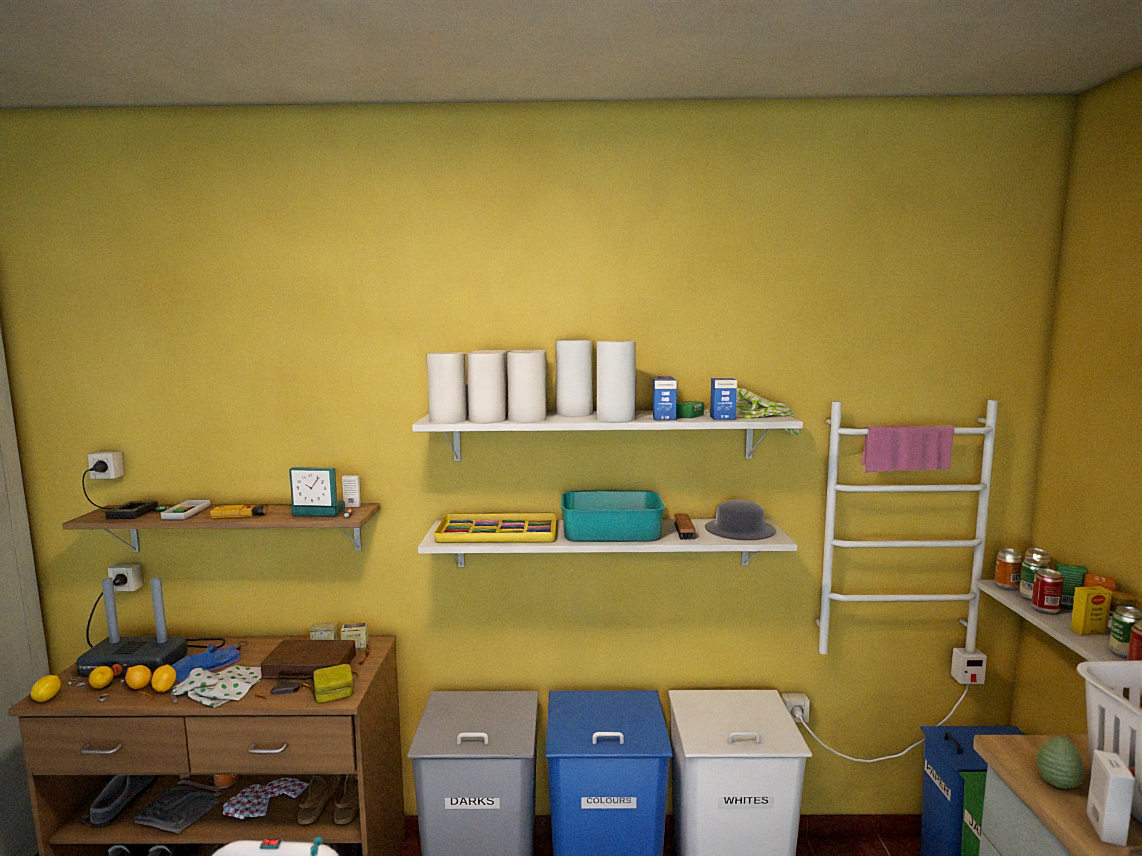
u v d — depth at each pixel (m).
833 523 2.131
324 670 1.946
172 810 2.060
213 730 1.870
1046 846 1.288
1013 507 2.193
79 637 2.292
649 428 1.897
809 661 2.284
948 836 2.083
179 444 2.182
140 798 2.138
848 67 1.753
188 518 2.056
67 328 2.125
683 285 2.089
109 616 2.081
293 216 2.065
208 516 2.075
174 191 2.056
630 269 2.082
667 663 2.290
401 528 2.221
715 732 2.032
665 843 2.349
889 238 2.061
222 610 2.272
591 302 2.099
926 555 2.221
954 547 2.216
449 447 2.176
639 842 1.995
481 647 2.286
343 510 2.113
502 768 1.950
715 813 1.974
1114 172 1.854
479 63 1.701
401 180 2.046
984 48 1.636
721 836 1.989
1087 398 1.958
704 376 2.133
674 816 2.258
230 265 2.090
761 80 1.844
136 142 2.034
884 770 2.347
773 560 2.228
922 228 2.055
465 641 2.283
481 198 2.052
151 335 2.127
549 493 2.198
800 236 2.062
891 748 2.333
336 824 2.020
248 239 2.077
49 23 1.448
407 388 2.147
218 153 2.037
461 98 1.971
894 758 2.339
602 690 2.308
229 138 2.030
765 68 1.755
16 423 2.176
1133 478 1.800
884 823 2.370
